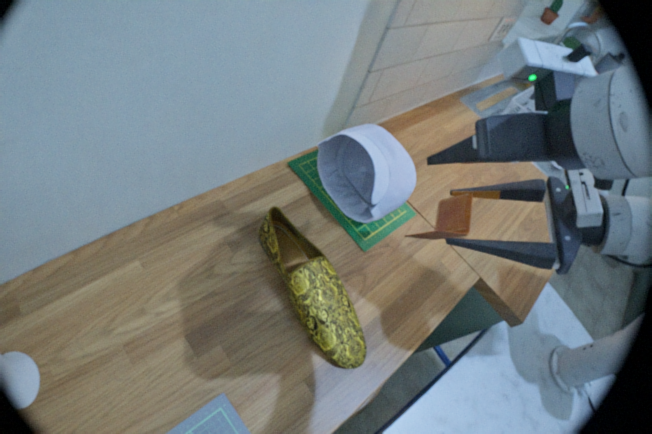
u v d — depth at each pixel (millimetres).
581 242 343
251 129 569
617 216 309
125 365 418
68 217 440
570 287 1891
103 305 457
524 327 740
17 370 345
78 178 404
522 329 736
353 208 668
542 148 216
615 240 311
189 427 392
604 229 322
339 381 474
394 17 561
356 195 682
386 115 887
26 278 446
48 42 261
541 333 740
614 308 1878
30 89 280
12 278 443
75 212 443
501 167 898
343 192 690
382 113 859
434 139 895
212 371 443
